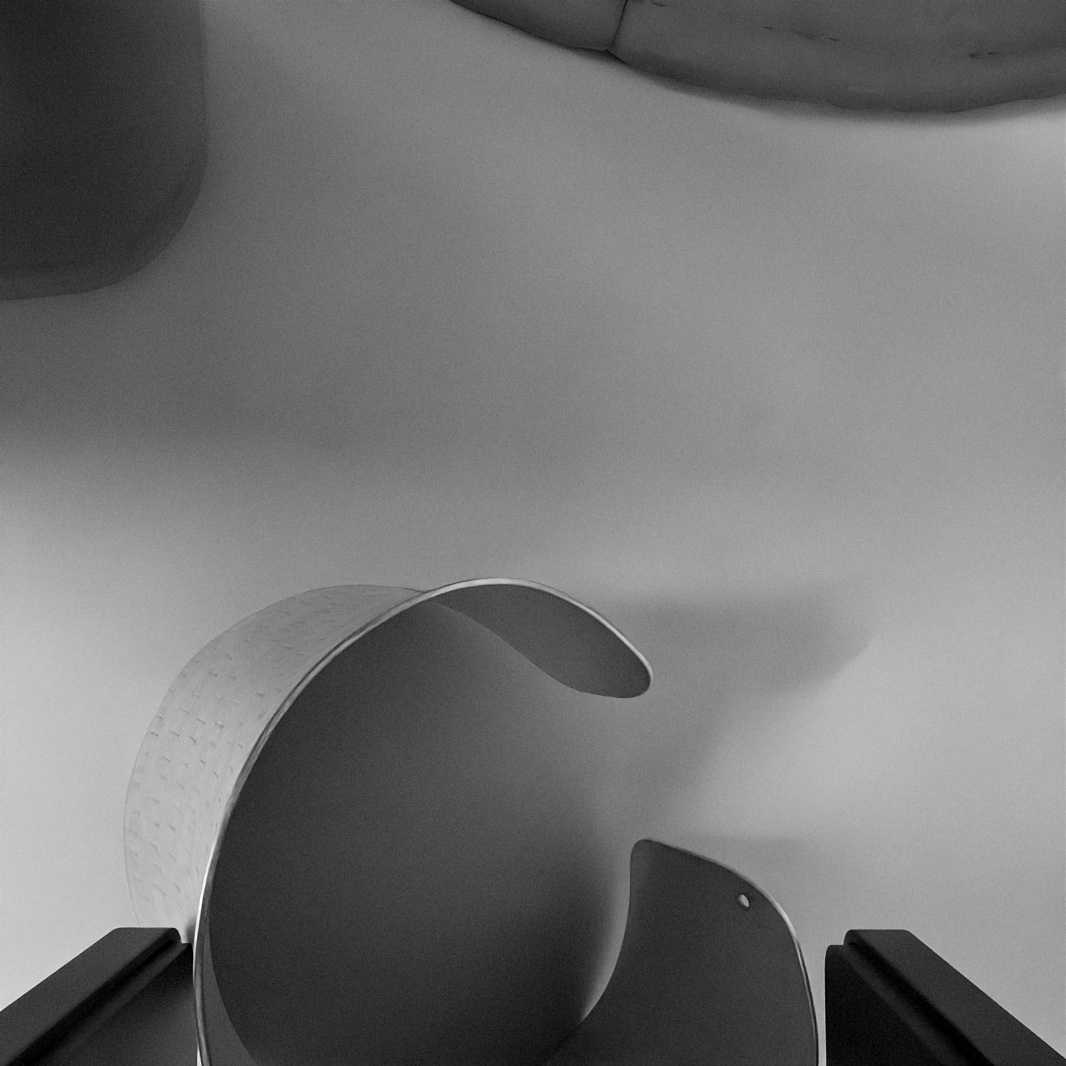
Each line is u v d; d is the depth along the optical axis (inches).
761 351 5.22
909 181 5.43
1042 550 5.77
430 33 4.69
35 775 4.34
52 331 4.29
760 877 5.34
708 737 5.22
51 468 4.31
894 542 5.49
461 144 4.75
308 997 4.70
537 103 4.84
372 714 4.73
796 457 5.30
